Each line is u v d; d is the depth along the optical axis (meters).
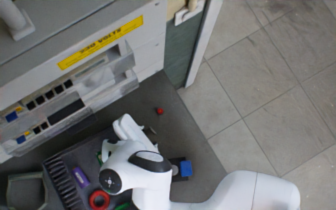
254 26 2.571
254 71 2.537
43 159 1.618
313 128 2.499
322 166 2.473
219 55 2.547
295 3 2.591
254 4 2.588
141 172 1.296
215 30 2.566
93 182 1.607
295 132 2.496
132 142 1.426
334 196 2.453
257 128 2.496
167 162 1.326
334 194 2.454
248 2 2.589
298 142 2.489
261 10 2.584
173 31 1.454
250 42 2.559
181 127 1.638
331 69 2.543
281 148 2.483
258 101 2.516
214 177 1.616
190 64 2.053
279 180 1.266
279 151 2.481
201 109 2.507
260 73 2.536
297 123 2.502
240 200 1.250
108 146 1.440
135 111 1.644
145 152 1.347
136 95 1.651
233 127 2.496
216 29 2.567
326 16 2.583
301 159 2.477
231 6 2.585
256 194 1.241
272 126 2.499
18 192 1.603
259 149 2.482
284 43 2.560
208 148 1.629
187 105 2.509
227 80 2.529
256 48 2.555
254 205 1.244
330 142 2.490
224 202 1.268
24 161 1.617
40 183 1.607
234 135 2.490
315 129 2.499
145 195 1.313
